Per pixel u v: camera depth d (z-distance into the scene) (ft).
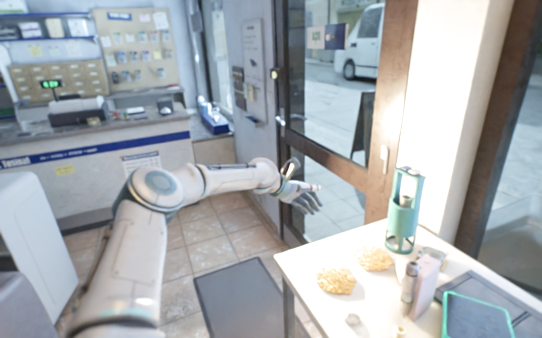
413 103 3.152
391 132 3.501
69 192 7.985
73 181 7.930
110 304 0.968
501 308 2.100
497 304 2.248
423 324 2.176
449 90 2.757
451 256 2.810
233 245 7.680
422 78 2.994
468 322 1.979
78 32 11.864
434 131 2.985
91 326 0.924
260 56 6.618
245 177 2.197
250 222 8.606
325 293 2.480
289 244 7.380
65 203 8.040
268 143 7.342
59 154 7.575
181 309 5.914
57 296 5.729
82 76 12.345
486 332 1.904
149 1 13.060
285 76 5.862
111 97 12.606
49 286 5.526
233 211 9.201
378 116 3.674
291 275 2.685
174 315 5.792
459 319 2.003
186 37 14.131
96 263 1.202
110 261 1.127
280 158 6.836
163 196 1.449
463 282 2.460
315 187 2.855
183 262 7.176
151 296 1.096
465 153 2.882
